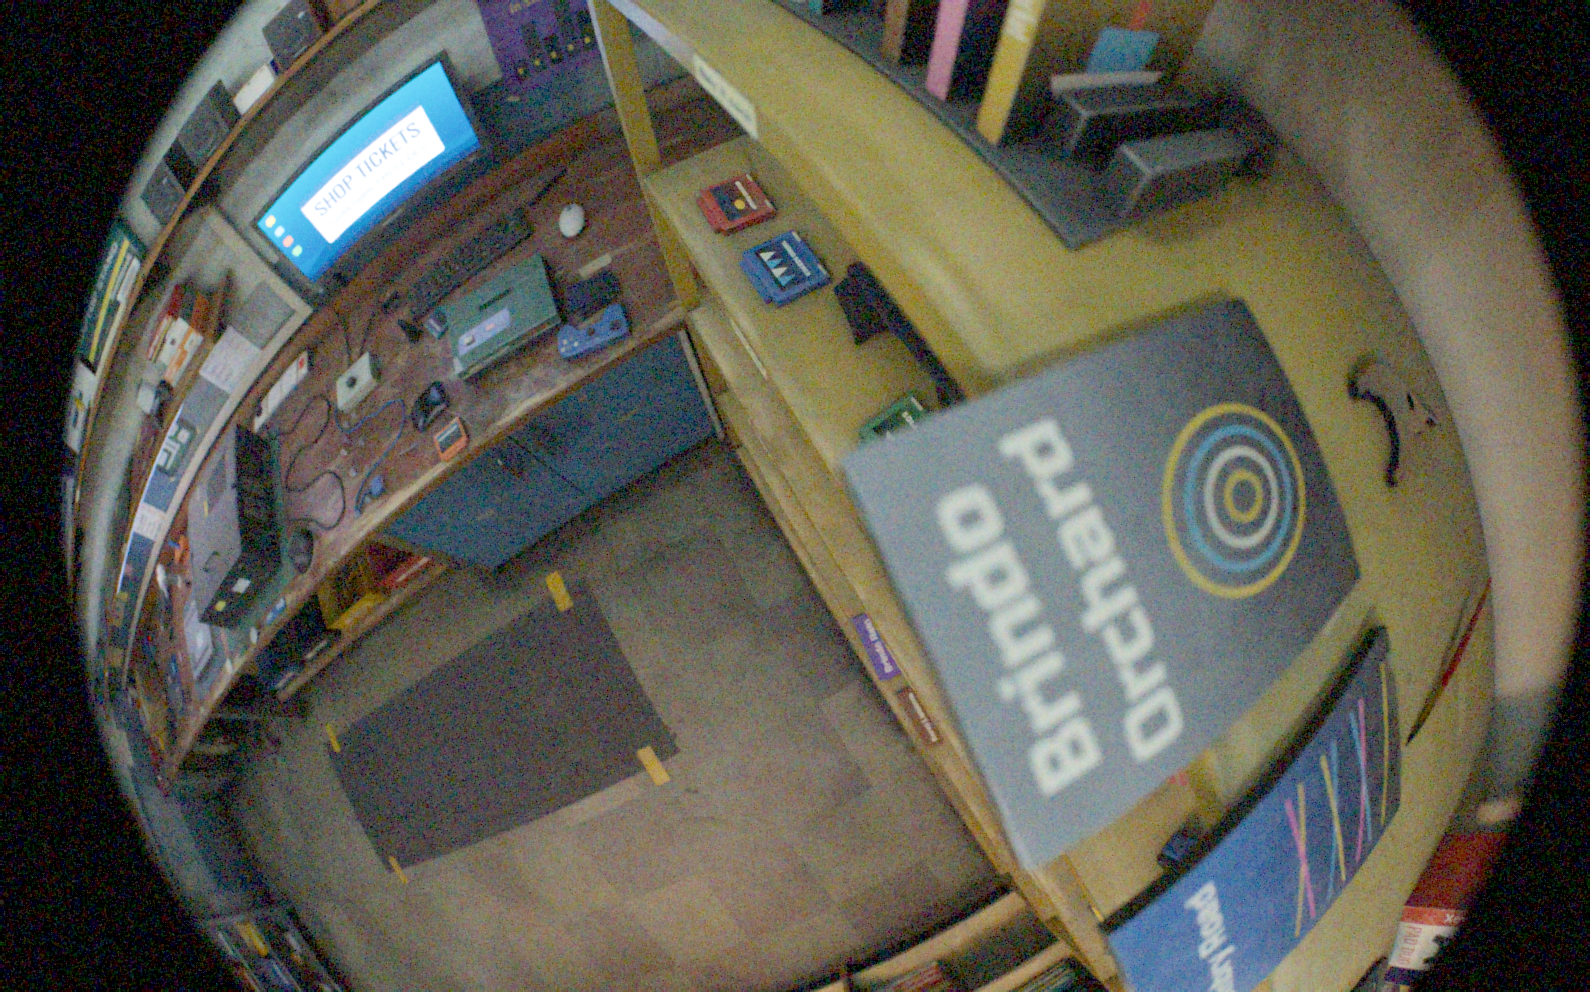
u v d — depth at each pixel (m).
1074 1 0.125
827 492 0.876
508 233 1.100
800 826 1.522
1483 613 0.164
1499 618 0.154
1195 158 0.172
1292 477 0.165
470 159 0.862
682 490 1.754
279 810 1.297
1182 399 0.170
